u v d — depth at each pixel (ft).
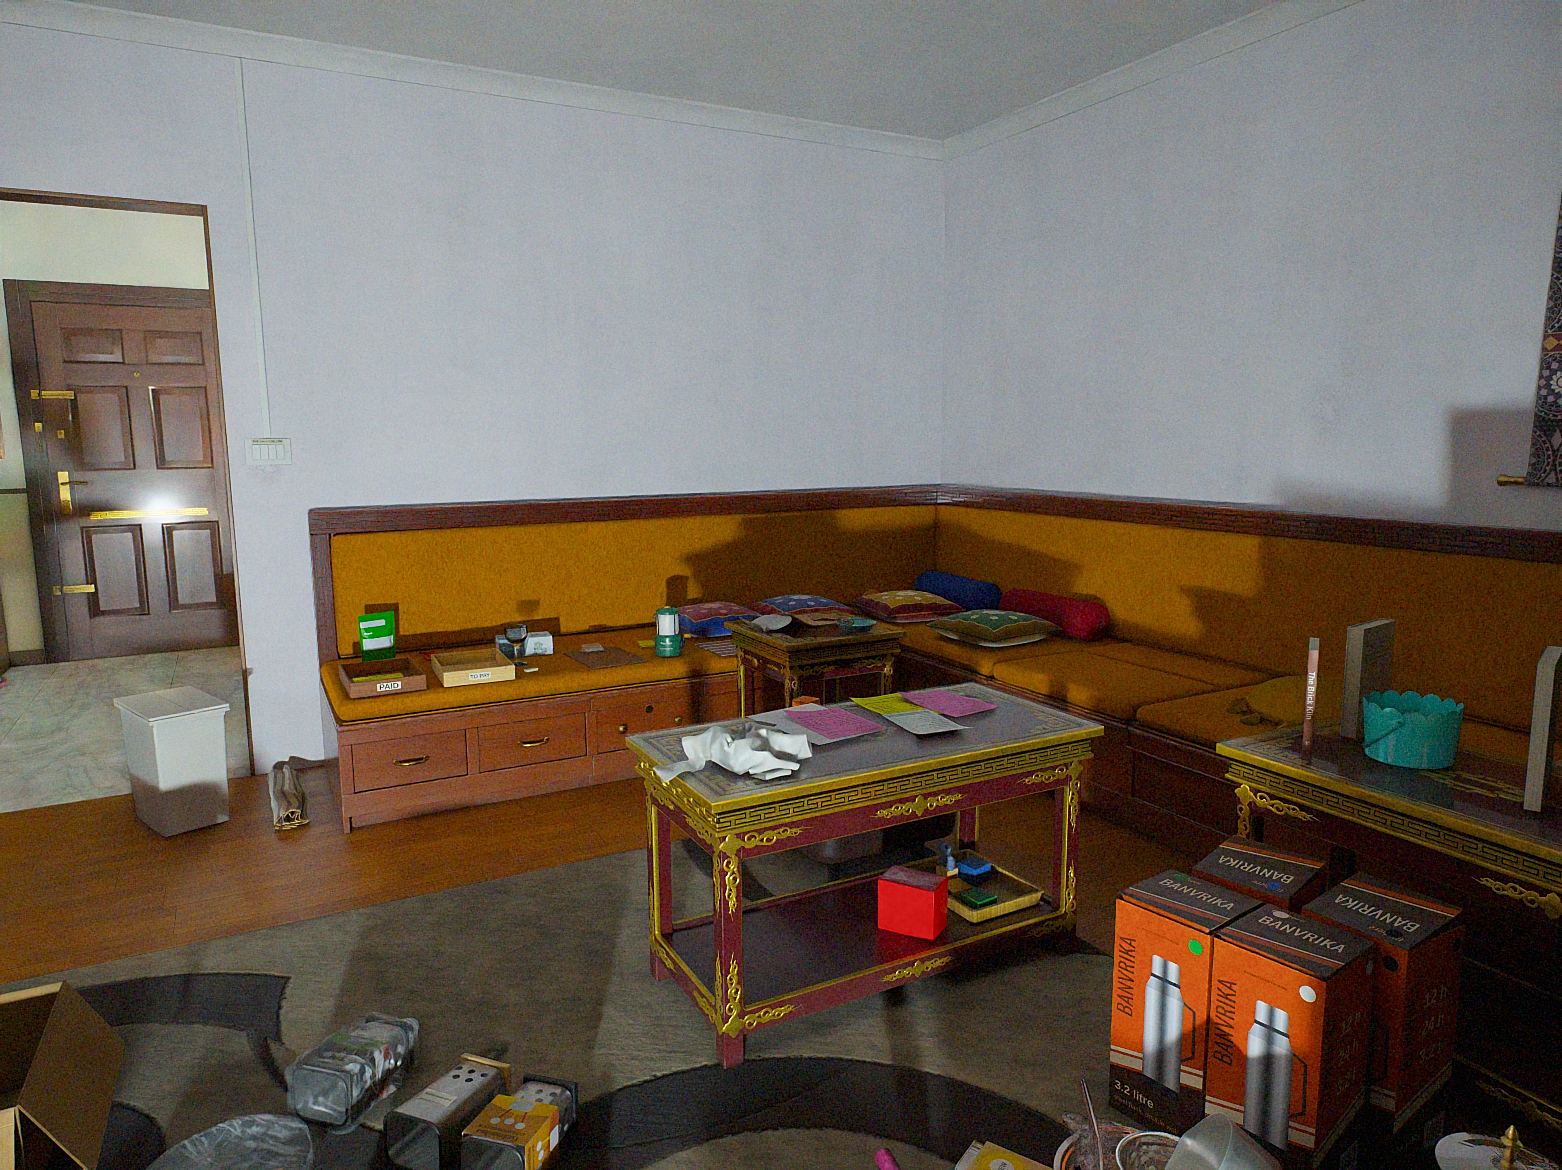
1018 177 15.439
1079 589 14.435
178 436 20.157
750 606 15.463
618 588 14.721
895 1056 7.060
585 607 14.522
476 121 13.387
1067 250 14.661
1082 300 14.476
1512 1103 6.101
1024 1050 7.118
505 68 13.149
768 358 15.827
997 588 15.624
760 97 14.360
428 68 12.901
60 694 17.248
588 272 14.330
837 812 7.118
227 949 8.603
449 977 8.130
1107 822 11.289
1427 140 10.233
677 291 14.989
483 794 11.964
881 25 11.842
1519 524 9.754
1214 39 12.130
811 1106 6.545
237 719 15.647
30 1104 5.644
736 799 6.589
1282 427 11.871
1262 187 11.871
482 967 8.277
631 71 13.289
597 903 9.383
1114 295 13.952
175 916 9.257
